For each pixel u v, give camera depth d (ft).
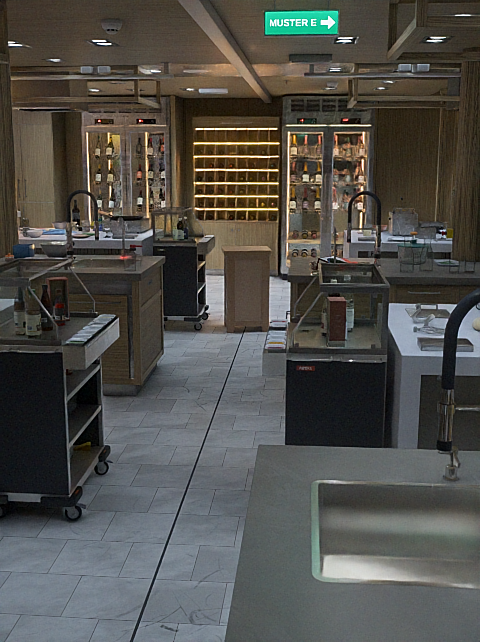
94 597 10.116
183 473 14.072
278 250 36.534
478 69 18.779
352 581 4.944
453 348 5.400
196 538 11.688
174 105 34.343
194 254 24.731
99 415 13.828
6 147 20.284
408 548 6.493
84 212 35.431
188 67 23.421
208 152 35.779
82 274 17.815
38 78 22.459
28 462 11.900
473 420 11.323
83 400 13.829
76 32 16.628
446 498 6.376
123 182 34.831
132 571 10.754
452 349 5.400
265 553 5.299
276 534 5.565
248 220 36.548
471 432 11.361
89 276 17.810
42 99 23.267
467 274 17.625
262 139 36.457
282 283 34.717
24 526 12.045
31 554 11.200
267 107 36.197
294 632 4.418
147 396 18.536
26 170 35.767
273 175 36.747
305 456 7.005
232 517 12.368
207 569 10.812
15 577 10.586
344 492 6.441
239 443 15.537
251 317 25.101
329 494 6.456
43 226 36.227
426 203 36.453
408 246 19.051
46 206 36.025
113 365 18.231
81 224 38.059
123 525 12.092
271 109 36.200
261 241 36.253
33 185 35.880
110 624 9.532
